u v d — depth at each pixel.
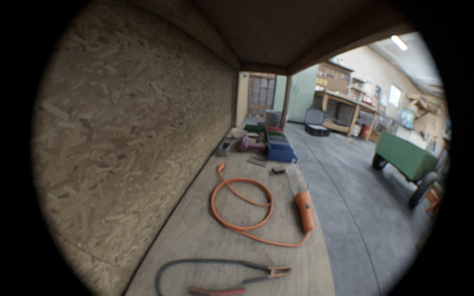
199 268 0.178
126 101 0.158
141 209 0.208
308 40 0.326
